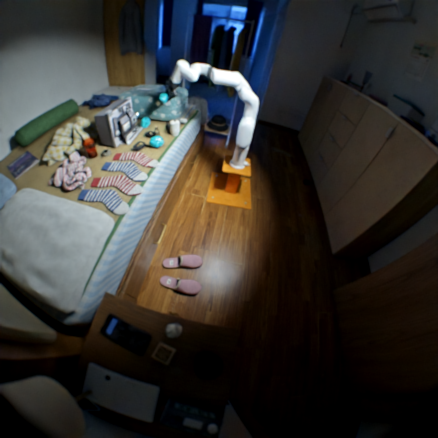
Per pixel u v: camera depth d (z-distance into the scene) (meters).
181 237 1.205
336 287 1.059
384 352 0.439
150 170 0.901
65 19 0.817
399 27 0.729
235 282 1.038
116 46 1.506
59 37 0.885
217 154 1.960
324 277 1.114
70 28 0.935
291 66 2.011
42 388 0.088
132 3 1.074
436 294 0.322
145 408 0.226
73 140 0.878
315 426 0.364
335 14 1.298
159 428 0.194
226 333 0.436
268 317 0.898
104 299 0.436
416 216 0.724
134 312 0.433
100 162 0.889
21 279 0.333
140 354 0.344
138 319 0.422
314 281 1.088
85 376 0.252
